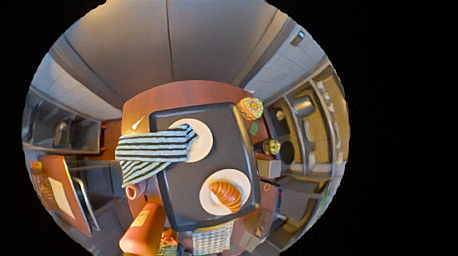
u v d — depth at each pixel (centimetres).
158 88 32.7
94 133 85.9
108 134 101.7
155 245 8.1
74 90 36.8
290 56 26.7
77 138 82.7
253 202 22.3
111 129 103.6
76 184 66.9
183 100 31.6
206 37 31.8
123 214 75.7
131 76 51.7
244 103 27.0
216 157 26.4
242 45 34.6
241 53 40.7
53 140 44.7
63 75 21.3
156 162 23.1
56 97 31.0
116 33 20.6
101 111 74.7
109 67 38.9
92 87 41.5
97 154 94.1
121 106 73.6
